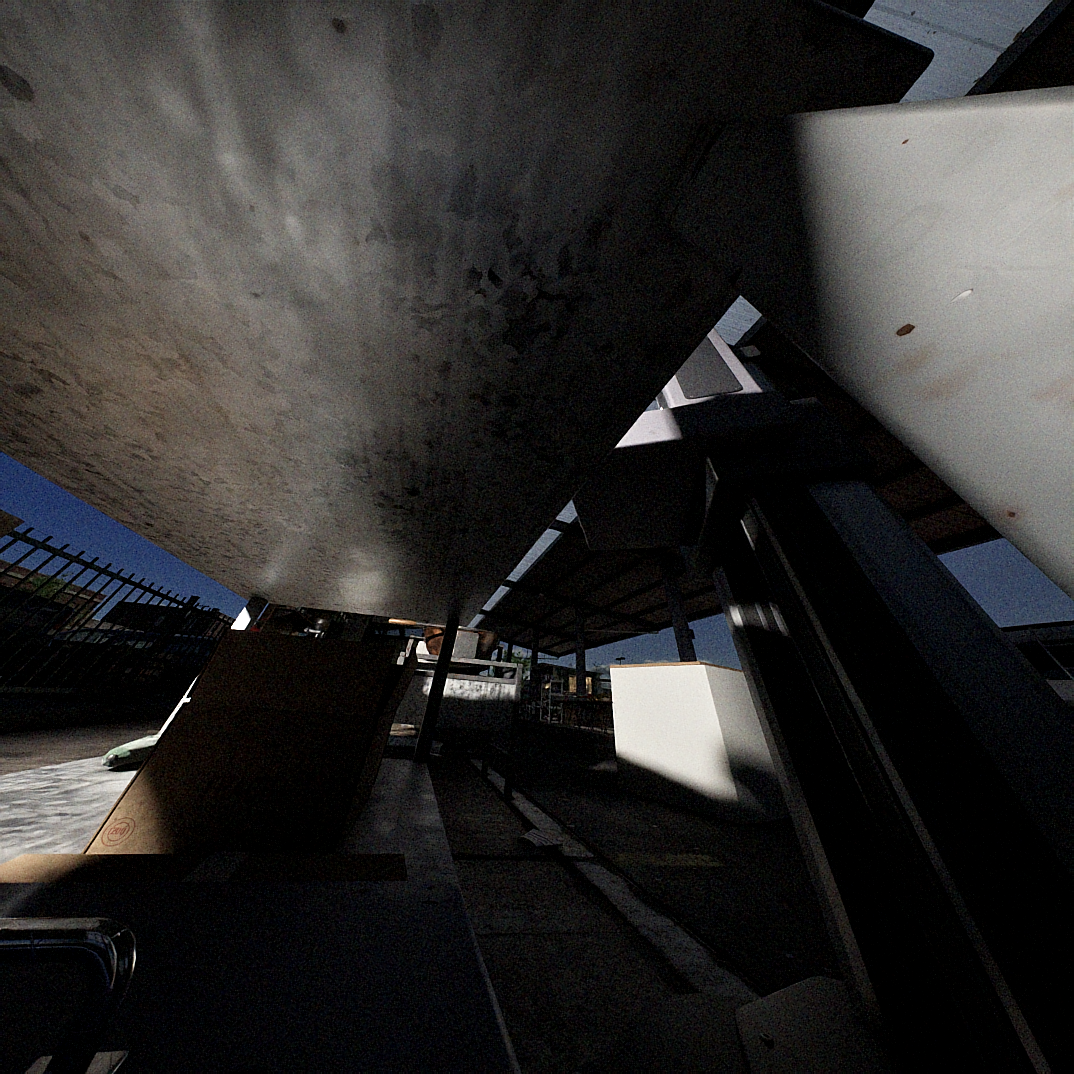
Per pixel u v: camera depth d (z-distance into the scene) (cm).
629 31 14.4
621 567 975.0
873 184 6.6
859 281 6.4
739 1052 28.3
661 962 57.4
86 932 7.3
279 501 53.3
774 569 36.4
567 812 135.9
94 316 27.8
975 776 21.4
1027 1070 16.0
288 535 64.9
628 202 19.2
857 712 25.9
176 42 15.5
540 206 19.7
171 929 11.1
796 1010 31.3
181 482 50.4
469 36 14.8
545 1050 40.5
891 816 23.3
